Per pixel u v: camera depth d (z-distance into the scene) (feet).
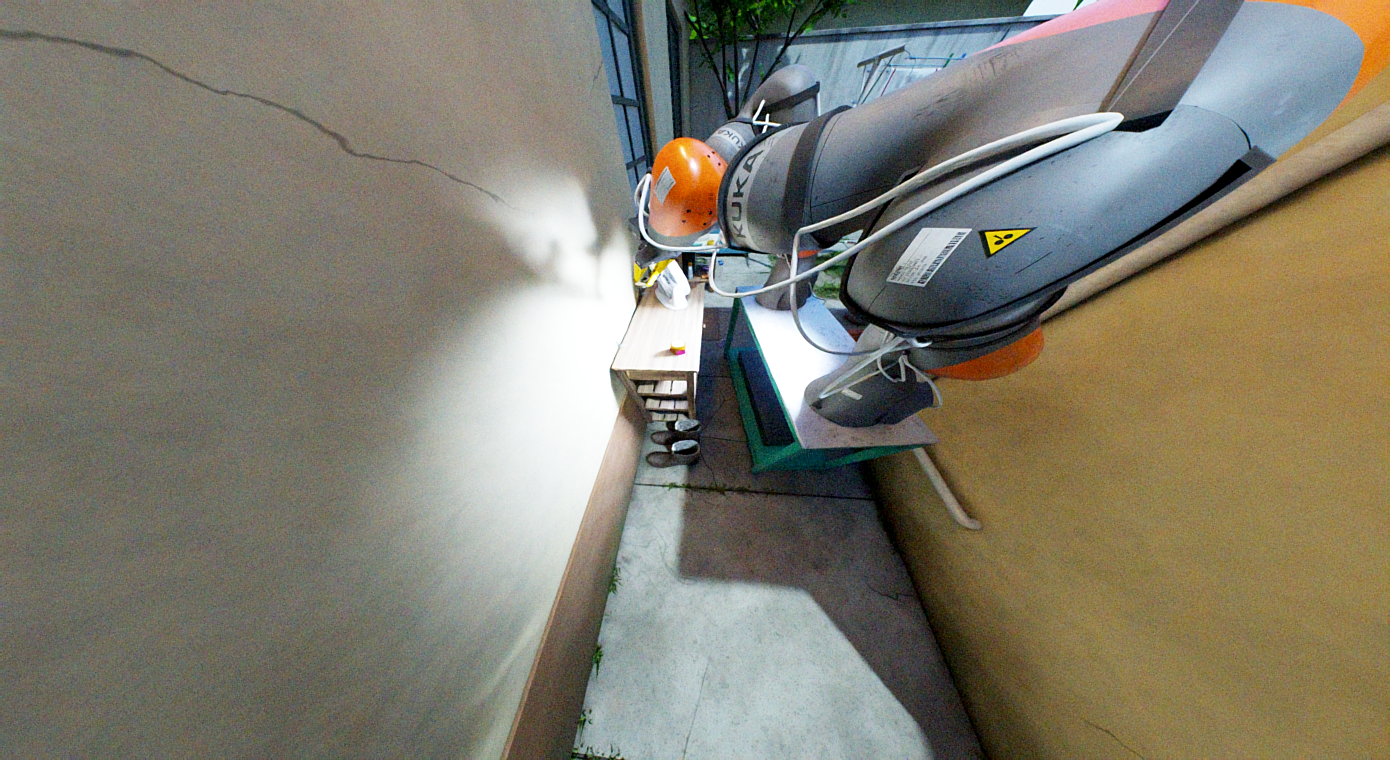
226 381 0.576
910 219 0.465
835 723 2.486
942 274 0.467
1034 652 2.053
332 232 0.725
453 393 1.104
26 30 0.394
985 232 0.410
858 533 3.602
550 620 1.933
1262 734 1.229
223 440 0.577
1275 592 1.219
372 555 0.857
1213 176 0.332
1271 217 1.274
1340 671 1.089
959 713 2.504
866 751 2.371
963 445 2.697
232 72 0.563
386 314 0.858
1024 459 2.186
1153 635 1.532
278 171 0.629
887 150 0.579
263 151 0.607
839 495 3.972
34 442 0.413
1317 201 1.179
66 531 0.437
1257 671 1.248
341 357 0.757
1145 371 1.612
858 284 0.612
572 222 1.969
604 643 2.918
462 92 1.069
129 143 0.468
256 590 0.632
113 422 0.468
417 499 0.985
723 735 2.458
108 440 0.465
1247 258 1.326
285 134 0.636
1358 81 0.293
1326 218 1.160
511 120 1.331
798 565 3.368
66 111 0.421
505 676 1.521
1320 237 1.169
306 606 0.716
